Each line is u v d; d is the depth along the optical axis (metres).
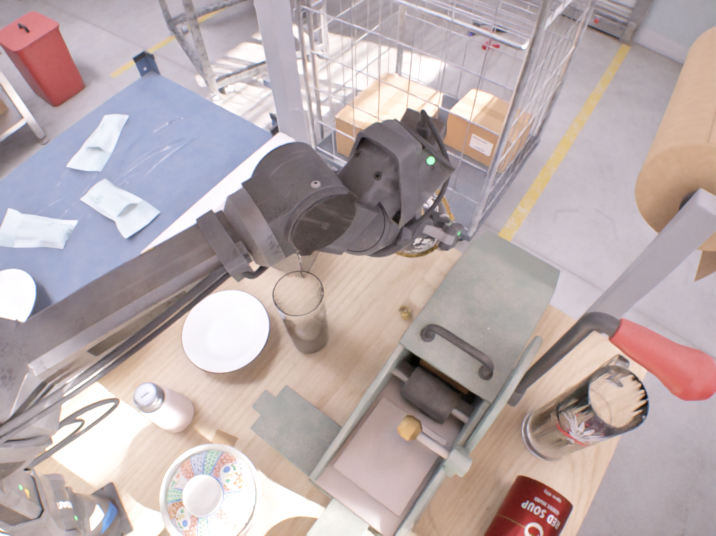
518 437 0.613
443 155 0.363
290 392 0.580
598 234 1.901
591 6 1.382
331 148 1.922
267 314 0.676
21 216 0.740
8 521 0.340
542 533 0.478
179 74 2.497
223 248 0.266
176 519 0.484
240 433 0.615
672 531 1.278
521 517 0.492
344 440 0.495
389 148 0.294
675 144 0.464
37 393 0.241
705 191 0.446
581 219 1.943
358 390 0.649
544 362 0.432
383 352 0.680
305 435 0.552
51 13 3.012
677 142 0.463
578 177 2.077
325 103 2.338
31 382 0.236
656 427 1.462
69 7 3.042
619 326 0.332
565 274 1.793
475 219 1.588
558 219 1.942
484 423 0.429
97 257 0.709
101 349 0.258
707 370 0.300
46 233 0.716
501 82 2.454
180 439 0.608
